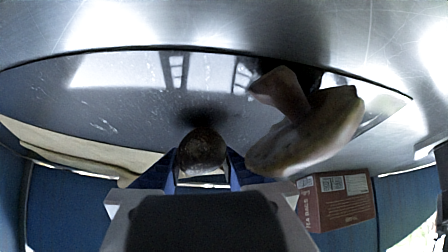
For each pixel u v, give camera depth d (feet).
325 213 0.913
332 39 0.187
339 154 0.672
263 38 0.197
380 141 0.542
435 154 0.582
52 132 0.432
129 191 0.233
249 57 0.218
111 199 0.210
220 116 0.362
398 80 0.234
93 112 0.335
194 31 0.187
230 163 0.380
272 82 0.192
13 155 0.952
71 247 0.971
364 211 0.932
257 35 0.193
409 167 1.581
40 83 0.220
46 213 1.028
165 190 0.274
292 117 0.214
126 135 0.455
